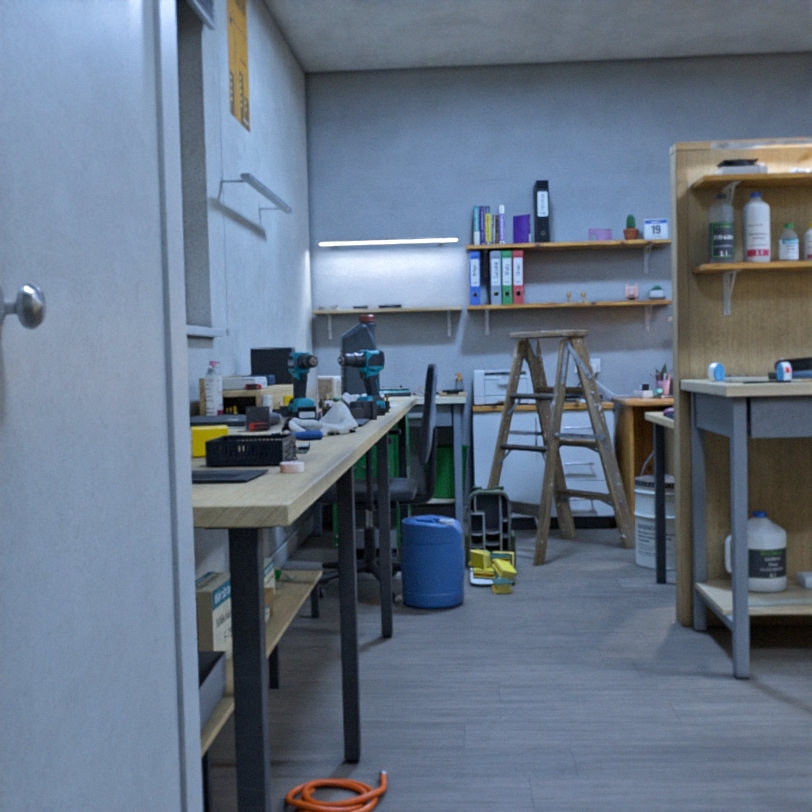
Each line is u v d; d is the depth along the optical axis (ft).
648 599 14.367
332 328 21.682
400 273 21.548
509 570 15.443
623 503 18.050
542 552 16.930
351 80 21.422
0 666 2.575
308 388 12.080
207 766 7.887
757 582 11.991
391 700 10.402
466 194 21.396
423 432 14.603
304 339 20.630
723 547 12.842
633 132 21.146
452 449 20.482
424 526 14.048
